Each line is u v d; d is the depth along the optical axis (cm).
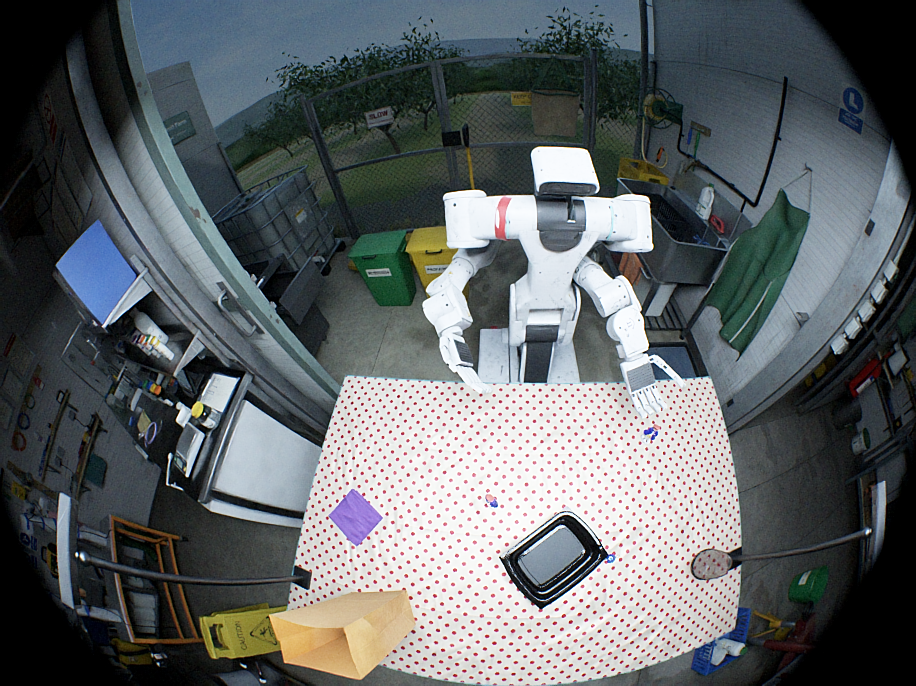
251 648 43.6
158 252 44.8
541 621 37.1
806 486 54.2
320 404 136.2
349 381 89.0
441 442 71.8
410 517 59.3
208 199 206.8
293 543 114.9
